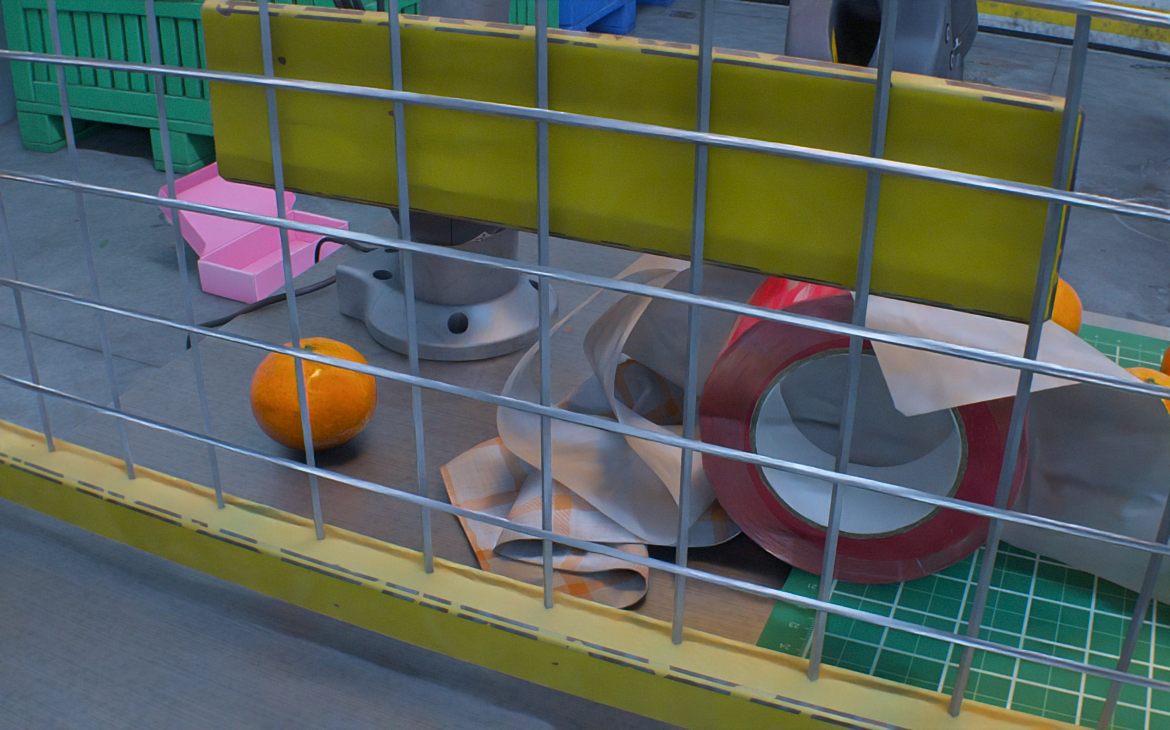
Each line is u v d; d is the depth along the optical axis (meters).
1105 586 0.475
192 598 0.470
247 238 2.487
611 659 0.387
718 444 0.469
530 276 0.690
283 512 0.450
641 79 0.319
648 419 0.533
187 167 2.989
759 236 0.325
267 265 2.510
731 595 0.479
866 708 0.364
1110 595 0.470
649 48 0.315
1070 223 2.792
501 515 0.520
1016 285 0.303
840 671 0.379
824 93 0.301
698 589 0.482
